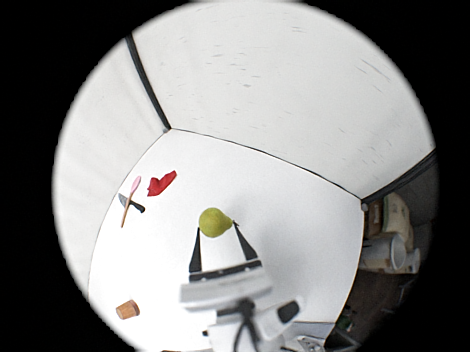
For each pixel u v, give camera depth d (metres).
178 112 0.467
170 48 0.146
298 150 0.392
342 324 0.353
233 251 0.319
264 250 0.321
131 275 0.235
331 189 0.412
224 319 0.073
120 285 0.194
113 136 0.285
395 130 0.111
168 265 0.284
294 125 0.313
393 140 0.133
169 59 0.190
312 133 0.304
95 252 0.223
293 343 0.127
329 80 0.146
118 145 0.333
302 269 0.286
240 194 0.404
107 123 0.222
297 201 0.391
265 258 0.309
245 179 0.430
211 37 0.126
